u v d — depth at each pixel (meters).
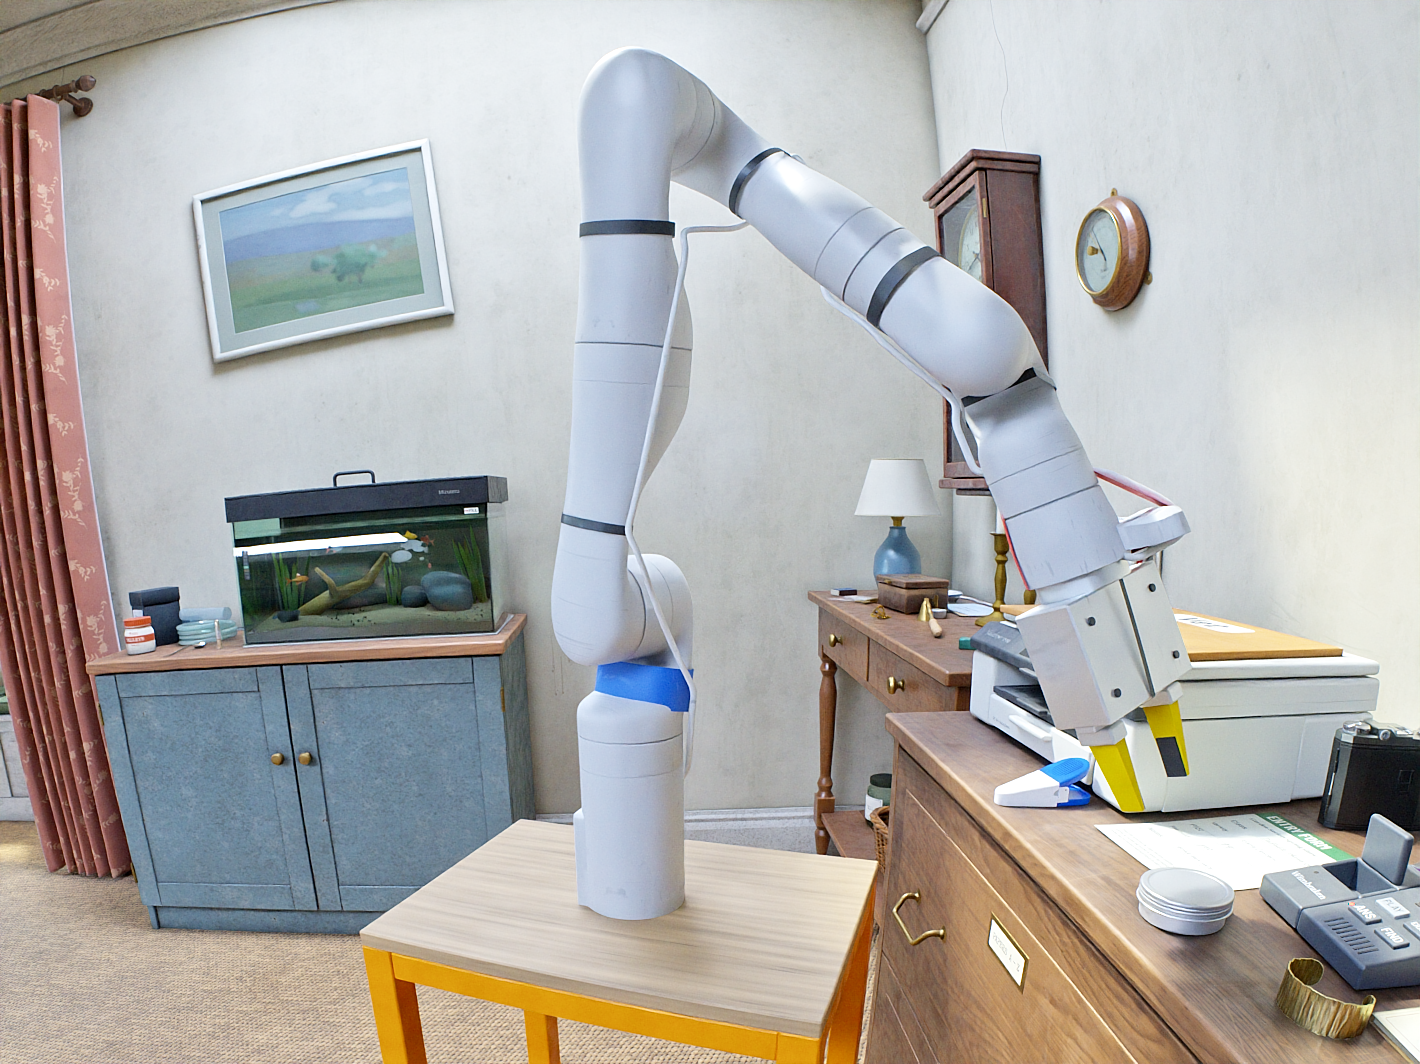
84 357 2.182
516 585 2.298
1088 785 0.834
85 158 2.013
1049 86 1.288
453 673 1.917
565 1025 1.739
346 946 2.095
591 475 0.667
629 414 0.638
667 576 0.726
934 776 0.956
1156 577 0.531
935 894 0.981
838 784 2.394
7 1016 1.753
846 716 2.339
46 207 1.922
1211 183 0.923
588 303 0.622
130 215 2.060
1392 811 0.638
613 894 0.783
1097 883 0.623
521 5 1.851
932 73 1.820
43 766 2.418
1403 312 0.649
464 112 1.949
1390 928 0.440
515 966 0.715
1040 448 0.502
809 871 0.861
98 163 2.017
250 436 2.226
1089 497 0.502
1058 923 0.664
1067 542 0.506
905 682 1.488
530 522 2.249
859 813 2.293
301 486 2.257
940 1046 0.948
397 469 2.230
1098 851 0.679
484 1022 1.761
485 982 0.736
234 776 2.028
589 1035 1.700
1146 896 0.552
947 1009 0.927
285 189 2.019
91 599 2.264
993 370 0.492
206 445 2.238
